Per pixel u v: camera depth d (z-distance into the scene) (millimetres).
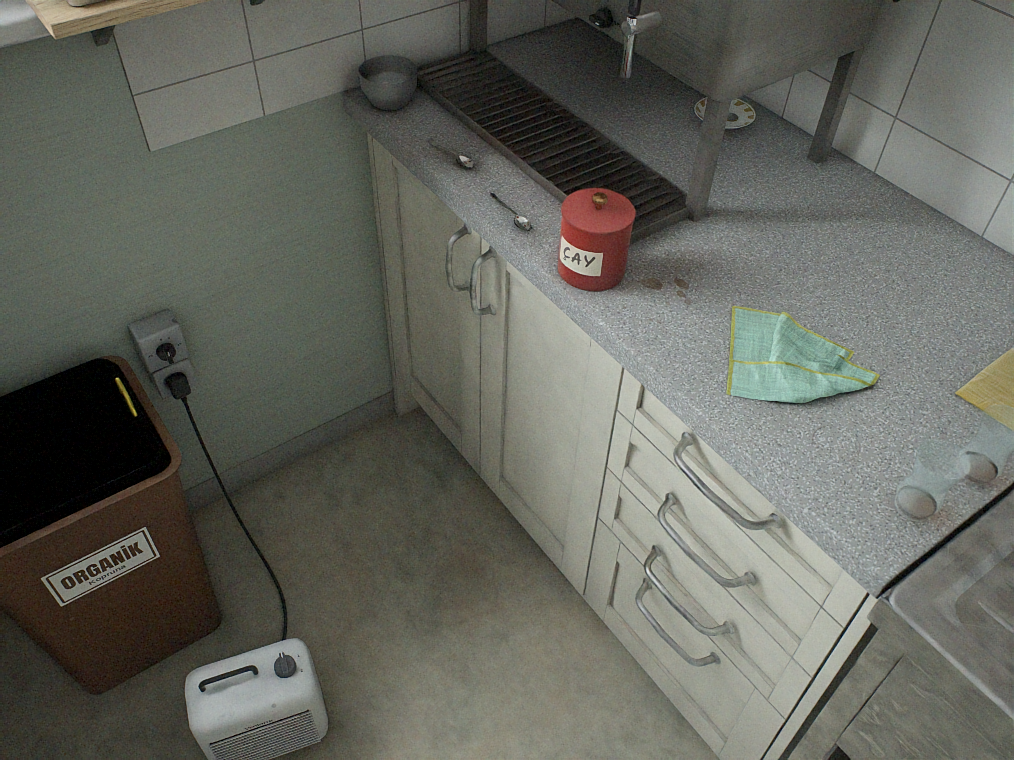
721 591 1298
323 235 1760
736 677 1369
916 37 1287
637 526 1446
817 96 1472
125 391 1444
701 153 1264
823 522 979
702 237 1317
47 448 1604
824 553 1075
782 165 1451
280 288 1779
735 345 1162
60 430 1599
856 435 1065
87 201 1426
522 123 1511
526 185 1396
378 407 2199
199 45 1373
